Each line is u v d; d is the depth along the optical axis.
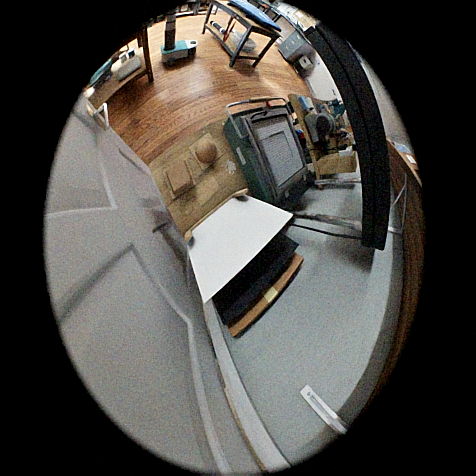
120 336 0.087
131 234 0.250
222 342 0.342
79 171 0.065
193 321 0.362
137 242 0.269
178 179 0.448
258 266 0.382
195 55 0.740
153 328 0.172
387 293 0.103
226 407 0.155
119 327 0.094
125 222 0.236
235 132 0.438
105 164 0.173
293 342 0.242
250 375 0.228
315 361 0.168
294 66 1.332
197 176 0.512
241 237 0.361
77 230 0.061
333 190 0.632
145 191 0.533
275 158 0.497
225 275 0.292
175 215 0.501
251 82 1.170
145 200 0.488
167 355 0.158
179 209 0.504
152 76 0.581
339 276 0.277
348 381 0.072
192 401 0.117
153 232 0.453
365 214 0.161
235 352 0.306
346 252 0.308
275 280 0.374
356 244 0.289
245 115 0.398
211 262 0.342
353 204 0.417
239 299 0.333
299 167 0.570
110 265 0.137
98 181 0.139
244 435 0.829
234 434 0.085
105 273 0.117
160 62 0.572
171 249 0.582
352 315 0.172
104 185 0.172
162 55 0.446
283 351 0.239
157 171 0.432
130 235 0.243
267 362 0.237
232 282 0.382
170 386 0.108
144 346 0.122
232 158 0.562
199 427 0.072
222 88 1.056
